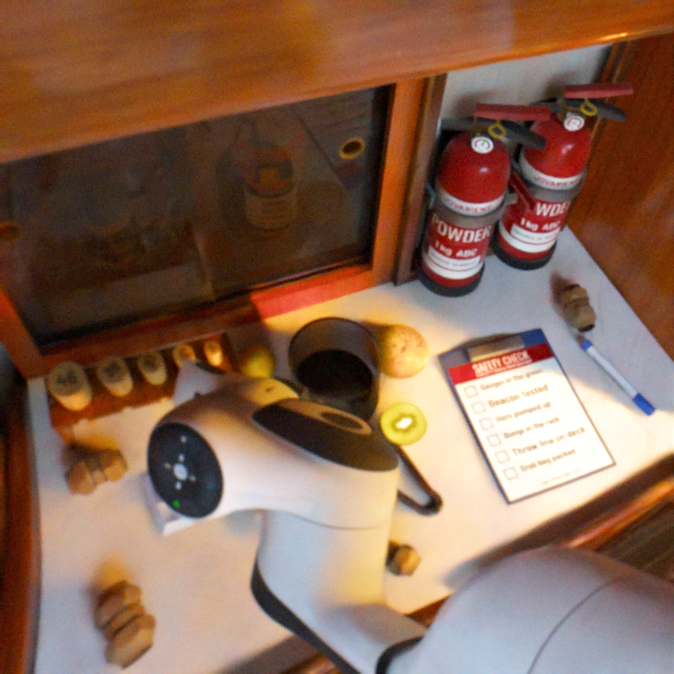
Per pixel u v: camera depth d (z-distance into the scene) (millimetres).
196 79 336
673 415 882
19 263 718
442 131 835
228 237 875
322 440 412
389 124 742
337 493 395
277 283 837
